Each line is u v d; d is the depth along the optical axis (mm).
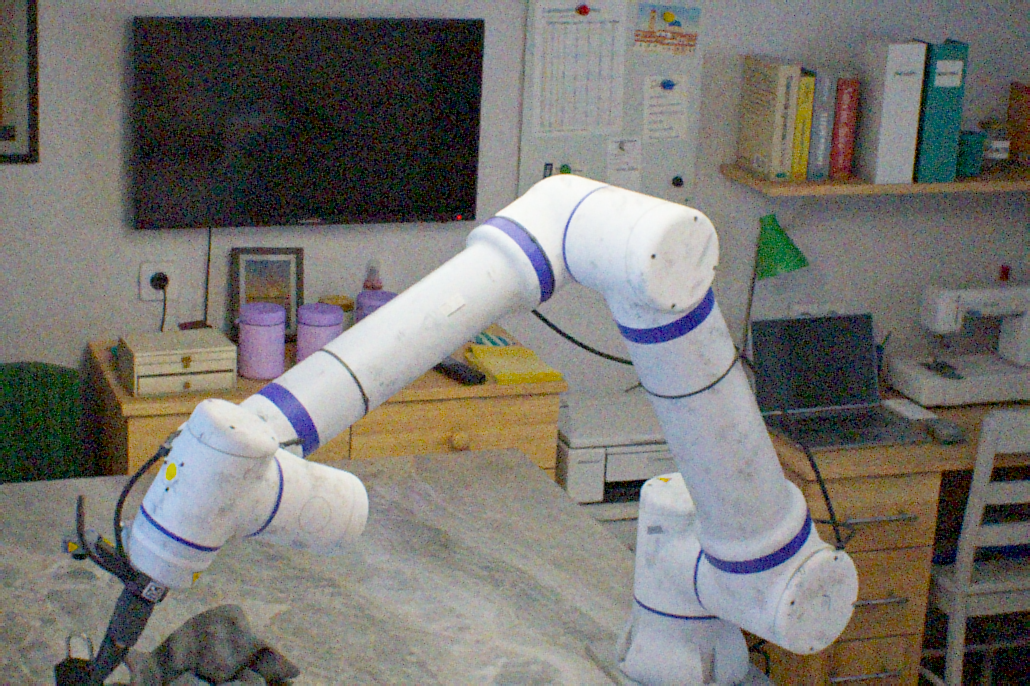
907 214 4916
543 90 4521
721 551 2839
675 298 2566
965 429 4636
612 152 4614
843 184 4550
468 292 2591
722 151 4713
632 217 2559
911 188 4598
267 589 3374
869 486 4385
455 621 3288
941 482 5074
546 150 4562
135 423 3960
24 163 4214
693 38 4601
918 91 4542
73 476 4228
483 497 3836
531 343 4692
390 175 4378
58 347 4342
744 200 4766
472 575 3473
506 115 4521
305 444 2475
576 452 4346
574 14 4496
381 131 4344
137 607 2272
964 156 4685
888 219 4903
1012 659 5245
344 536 2360
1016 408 4808
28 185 4229
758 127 4585
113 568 2242
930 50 4533
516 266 2617
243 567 3458
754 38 4662
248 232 4406
